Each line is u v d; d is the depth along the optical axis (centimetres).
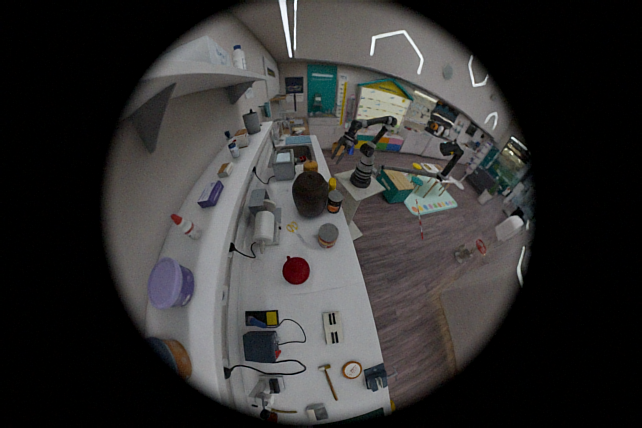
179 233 19.2
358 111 253.4
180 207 23.9
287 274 41.1
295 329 36.7
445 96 179.4
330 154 295.4
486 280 50.2
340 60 147.1
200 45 7.6
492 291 39.1
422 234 158.6
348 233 65.1
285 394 18.1
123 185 8.0
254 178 82.4
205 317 11.1
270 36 55.2
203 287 13.9
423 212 189.0
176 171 22.3
